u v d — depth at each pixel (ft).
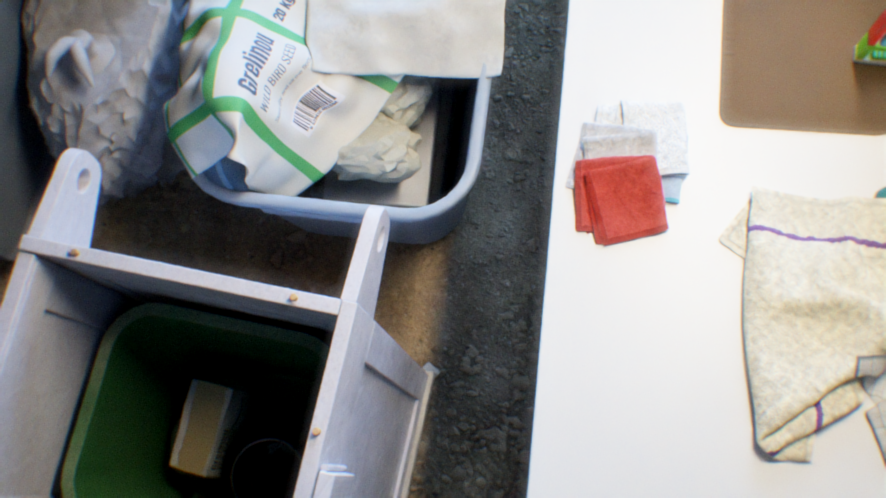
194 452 4.668
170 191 6.785
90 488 4.176
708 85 4.228
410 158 5.533
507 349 6.342
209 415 4.702
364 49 5.222
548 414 3.943
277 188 5.412
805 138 4.138
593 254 4.087
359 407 4.048
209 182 5.205
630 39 4.308
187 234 6.700
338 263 6.570
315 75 5.229
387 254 6.555
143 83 5.902
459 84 6.531
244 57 4.848
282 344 4.214
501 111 6.745
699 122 4.191
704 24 4.298
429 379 5.923
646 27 4.316
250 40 4.955
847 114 4.140
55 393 4.054
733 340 3.957
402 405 5.240
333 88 5.276
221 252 6.652
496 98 6.770
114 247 6.722
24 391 3.812
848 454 3.817
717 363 3.940
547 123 6.692
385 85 5.402
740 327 3.967
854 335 3.814
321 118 5.363
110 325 4.380
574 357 3.990
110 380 4.230
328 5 5.273
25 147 6.585
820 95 4.170
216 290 3.582
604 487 3.858
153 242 6.707
